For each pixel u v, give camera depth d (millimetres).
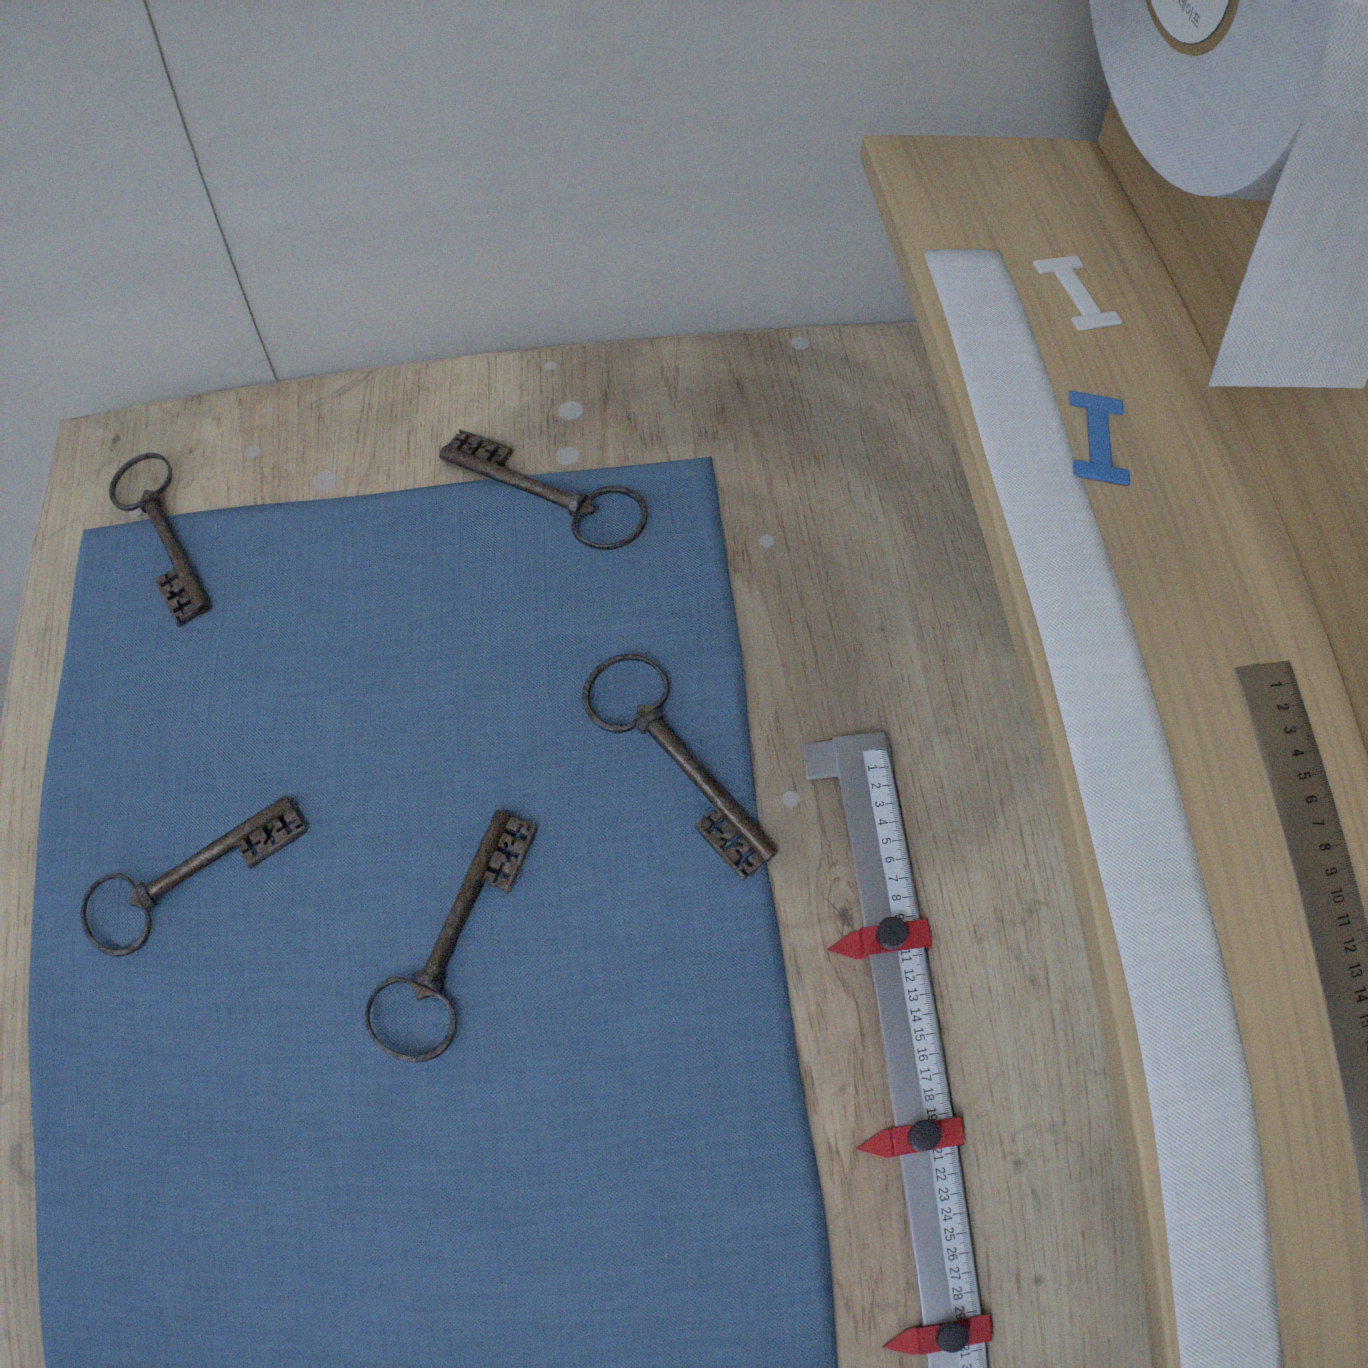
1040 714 435
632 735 620
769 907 577
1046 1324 479
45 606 658
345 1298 484
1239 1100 358
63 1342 460
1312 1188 342
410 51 549
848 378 734
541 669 637
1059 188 568
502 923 573
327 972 560
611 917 575
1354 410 402
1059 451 482
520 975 561
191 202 613
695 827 592
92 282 650
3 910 569
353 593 659
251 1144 518
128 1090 526
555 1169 517
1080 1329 476
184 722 622
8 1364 451
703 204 677
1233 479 480
